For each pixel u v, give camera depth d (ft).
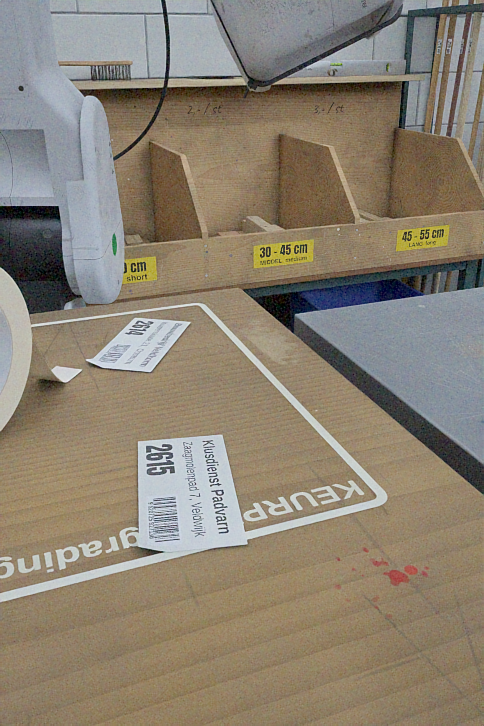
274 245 6.745
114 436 1.202
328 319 1.713
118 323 1.700
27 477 1.089
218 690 0.724
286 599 0.842
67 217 2.741
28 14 2.385
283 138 8.275
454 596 0.845
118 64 7.135
